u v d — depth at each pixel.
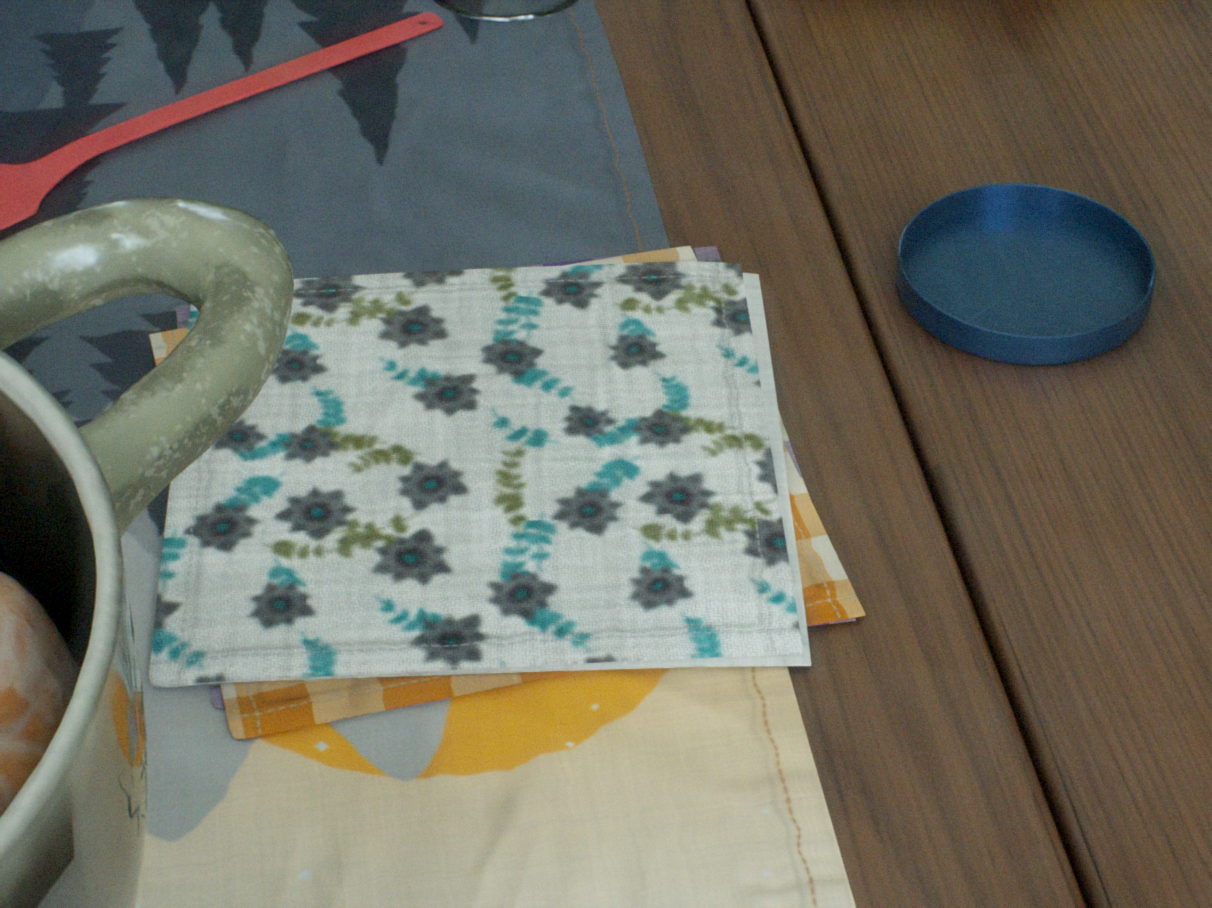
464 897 0.569
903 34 0.855
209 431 0.463
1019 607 0.644
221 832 0.583
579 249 0.758
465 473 0.673
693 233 0.766
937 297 0.741
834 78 0.834
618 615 0.632
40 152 0.793
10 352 0.717
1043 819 0.590
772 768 0.600
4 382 0.449
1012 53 0.847
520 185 0.783
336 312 0.725
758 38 0.854
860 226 0.770
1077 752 0.606
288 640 0.624
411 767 0.599
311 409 0.692
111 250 0.491
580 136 0.804
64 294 0.490
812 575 0.649
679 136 0.806
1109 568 0.656
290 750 0.603
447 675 0.619
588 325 0.722
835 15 0.864
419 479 0.671
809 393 0.709
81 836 0.391
